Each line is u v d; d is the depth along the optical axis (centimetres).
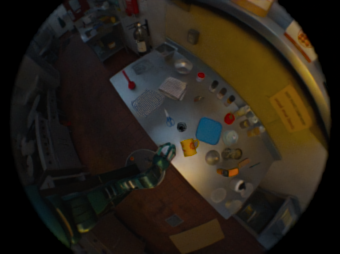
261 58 37.9
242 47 43.3
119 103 179.3
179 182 147.0
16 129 59.8
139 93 83.0
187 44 78.1
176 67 87.4
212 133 74.4
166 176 149.6
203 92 82.8
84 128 168.2
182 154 71.4
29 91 104.6
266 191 95.9
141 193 142.1
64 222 8.7
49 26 199.9
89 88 190.8
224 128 75.5
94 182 46.0
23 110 85.8
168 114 78.4
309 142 28.7
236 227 116.3
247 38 36.4
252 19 14.5
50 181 60.4
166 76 86.8
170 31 78.9
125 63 203.9
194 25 56.3
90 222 14.6
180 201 138.7
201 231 119.7
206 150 71.8
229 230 115.9
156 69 89.0
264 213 100.1
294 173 46.1
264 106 55.8
